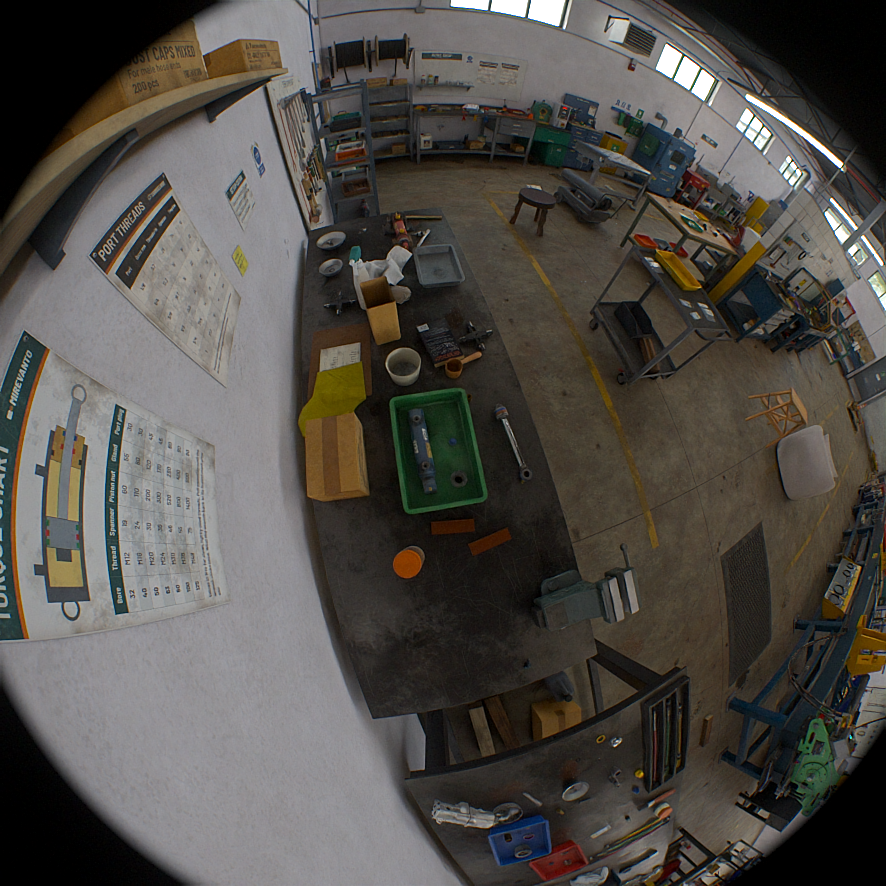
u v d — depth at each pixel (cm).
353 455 73.5
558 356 208.7
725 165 266.1
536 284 230.6
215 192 37.7
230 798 12.1
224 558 40.1
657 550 172.2
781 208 282.8
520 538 82.3
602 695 141.2
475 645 72.7
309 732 39.5
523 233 255.1
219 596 34.9
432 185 279.9
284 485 73.8
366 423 88.7
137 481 23.9
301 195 104.8
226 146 34.5
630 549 171.6
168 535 27.8
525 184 300.1
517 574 79.3
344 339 96.6
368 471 84.6
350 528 79.6
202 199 33.6
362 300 96.0
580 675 145.9
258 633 41.5
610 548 171.1
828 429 246.8
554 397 198.2
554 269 240.0
